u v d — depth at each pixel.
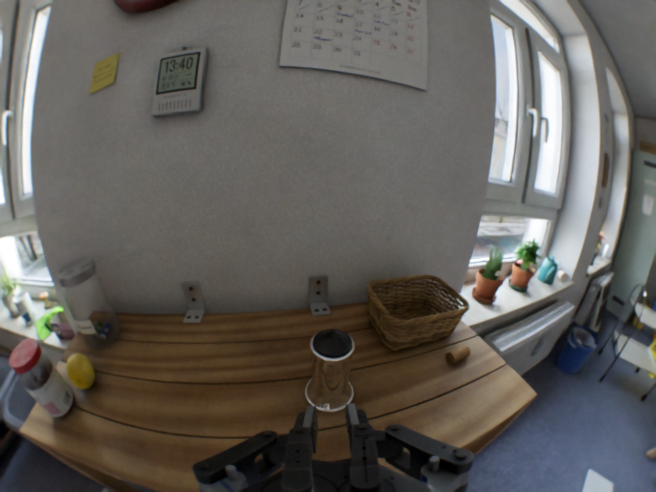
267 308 0.505
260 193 0.414
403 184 0.483
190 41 0.266
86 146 0.264
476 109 0.460
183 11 0.228
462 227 0.573
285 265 0.480
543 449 0.566
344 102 0.391
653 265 1.031
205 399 0.264
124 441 0.146
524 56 0.628
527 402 0.255
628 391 0.534
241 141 0.370
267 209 0.428
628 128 0.898
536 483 0.398
